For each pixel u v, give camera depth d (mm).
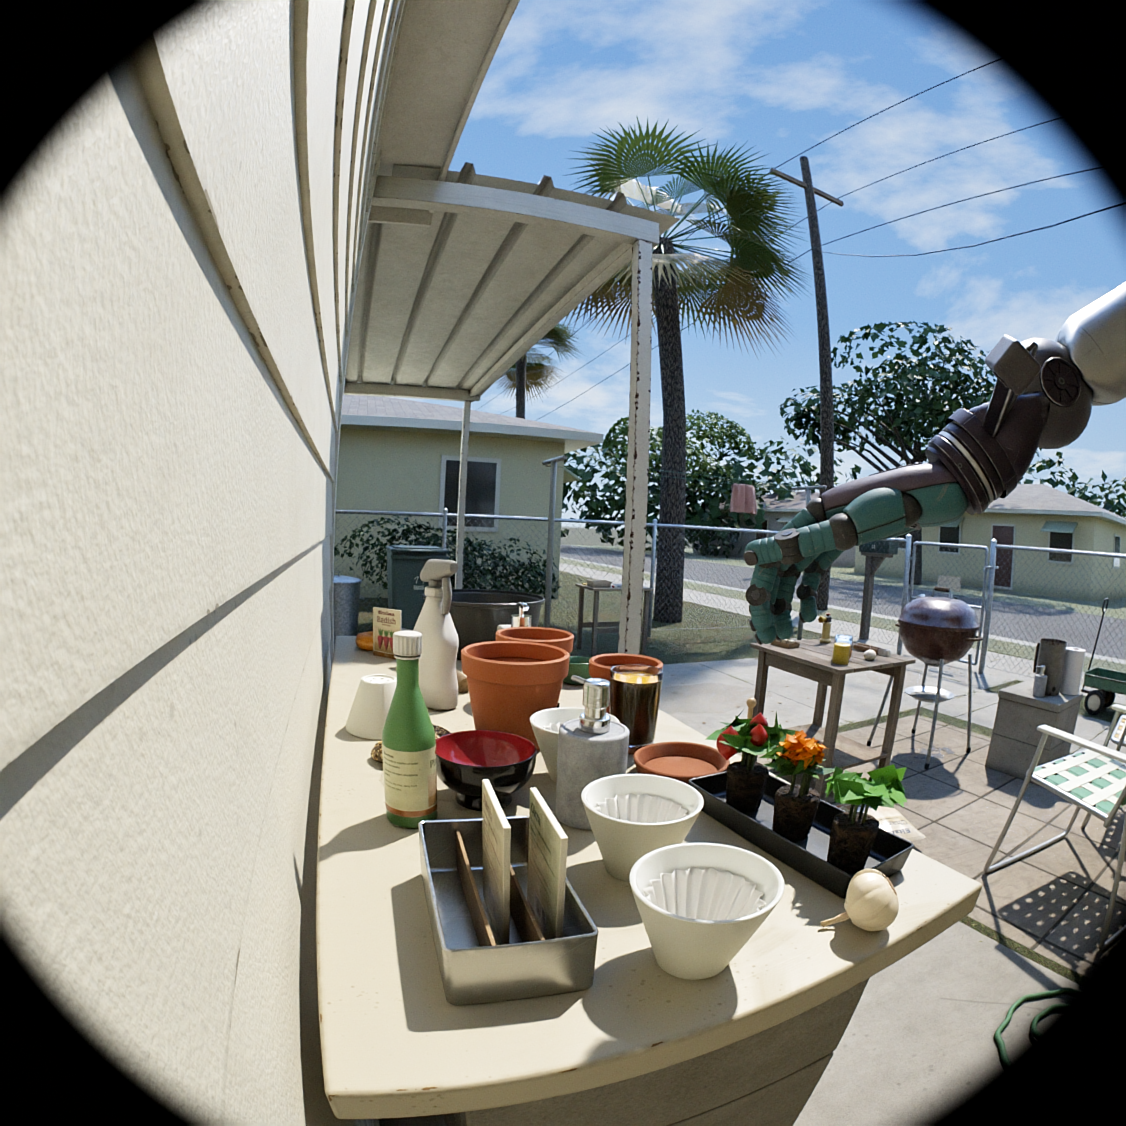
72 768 97
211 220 163
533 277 2806
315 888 618
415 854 504
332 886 428
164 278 142
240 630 331
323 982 305
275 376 410
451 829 476
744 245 6616
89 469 107
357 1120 450
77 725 104
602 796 529
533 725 688
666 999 318
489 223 2219
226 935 188
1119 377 240
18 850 65
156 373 150
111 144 79
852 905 367
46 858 75
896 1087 709
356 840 514
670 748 781
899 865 443
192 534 206
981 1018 829
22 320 66
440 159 1717
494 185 1905
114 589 124
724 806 578
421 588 4811
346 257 1099
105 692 125
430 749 560
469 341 3901
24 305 65
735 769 614
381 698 812
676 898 394
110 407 117
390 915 401
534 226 2248
